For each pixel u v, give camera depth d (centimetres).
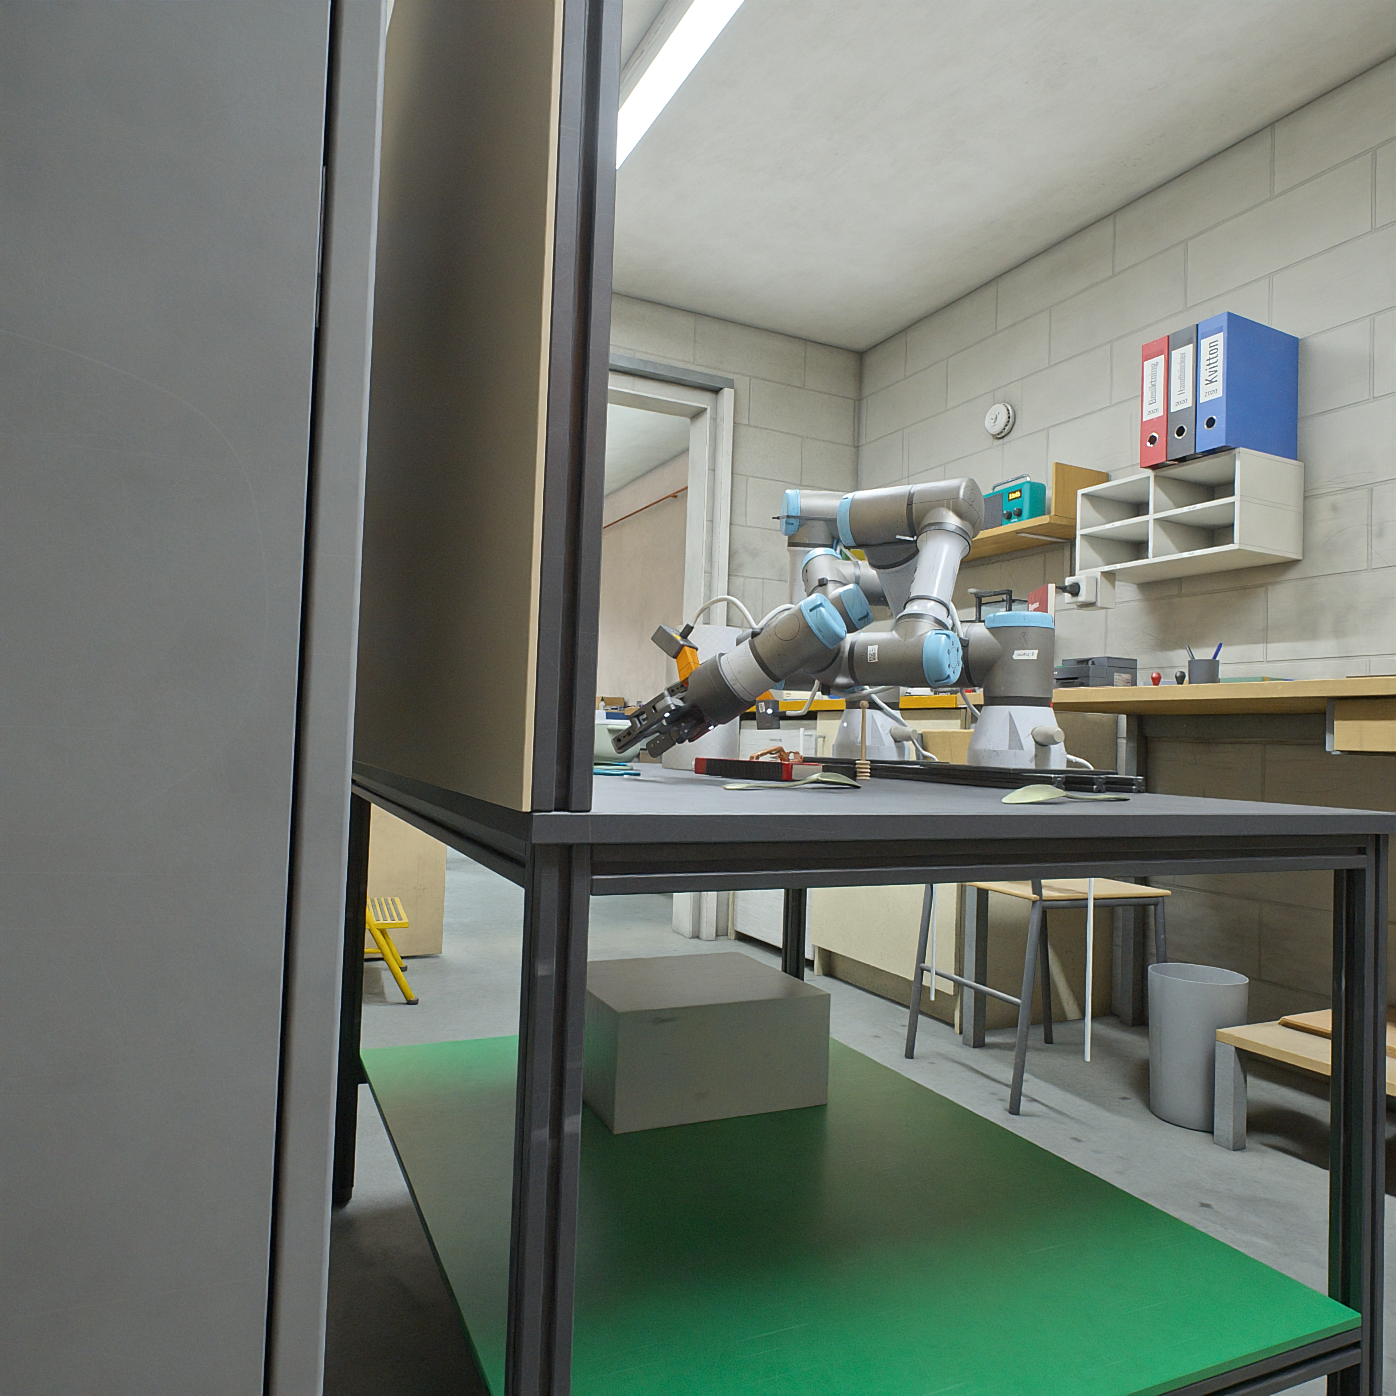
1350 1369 96.5
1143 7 220.1
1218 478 258.7
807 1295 95.6
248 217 34.5
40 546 31.7
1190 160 276.0
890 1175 122.9
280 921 34.6
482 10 83.5
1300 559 245.8
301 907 35.1
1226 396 234.9
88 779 32.1
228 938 33.9
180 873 33.3
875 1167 125.1
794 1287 96.9
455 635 81.7
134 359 32.9
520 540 64.2
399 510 113.9
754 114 262.5
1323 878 237.7
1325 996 236.0
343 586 35.9
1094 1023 280.4
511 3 73.7
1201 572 267.6
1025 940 276.1
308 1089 35.1
